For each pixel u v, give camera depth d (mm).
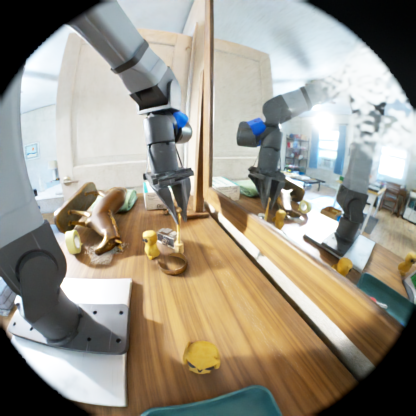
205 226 435
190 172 257
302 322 151
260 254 297
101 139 697
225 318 172
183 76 715
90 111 597
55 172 2510
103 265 241
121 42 87
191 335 146
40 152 2243
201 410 59
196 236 379
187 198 263
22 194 59
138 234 364
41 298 65
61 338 79
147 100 195
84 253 260
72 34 276
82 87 506
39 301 62
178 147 910
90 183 407
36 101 1439
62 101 482
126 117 707
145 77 145
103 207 338
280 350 119
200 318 171
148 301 188
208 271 263
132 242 328
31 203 66
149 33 487
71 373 57
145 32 474
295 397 59
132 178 870
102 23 54
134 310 169
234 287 227
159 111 210
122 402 52
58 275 89
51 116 2038
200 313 179
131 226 401
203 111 368
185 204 265
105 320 128
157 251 273
